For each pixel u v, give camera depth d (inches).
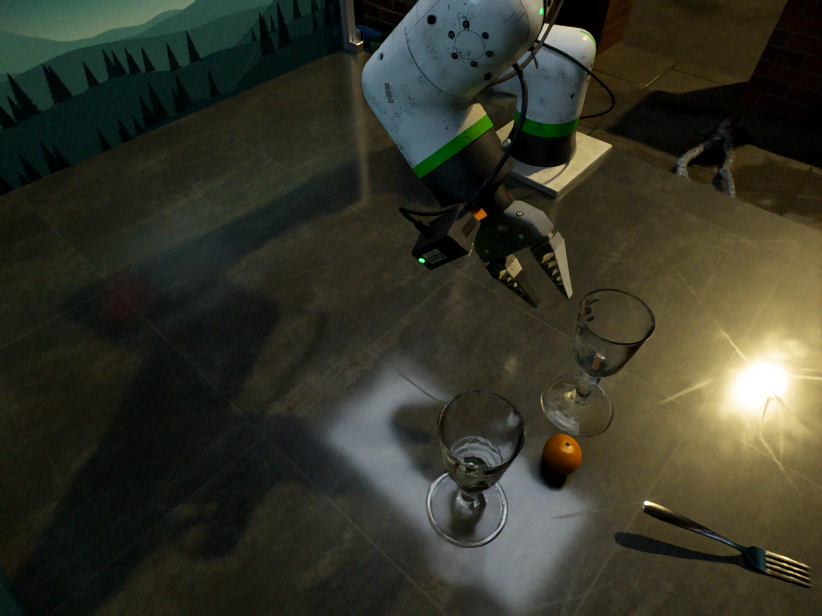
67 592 23.75
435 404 30.13
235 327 34.02
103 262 38.15
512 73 25.10
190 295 35.93
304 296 35.81
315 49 59.62
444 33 18.52
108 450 28.35
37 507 26.32
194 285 36.56
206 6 48.27
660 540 25.10
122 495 26.70
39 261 38.26
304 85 56.34
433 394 30.58
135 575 24.20
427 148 22.43
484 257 26.04
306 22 56.98
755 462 27.69
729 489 26.73
